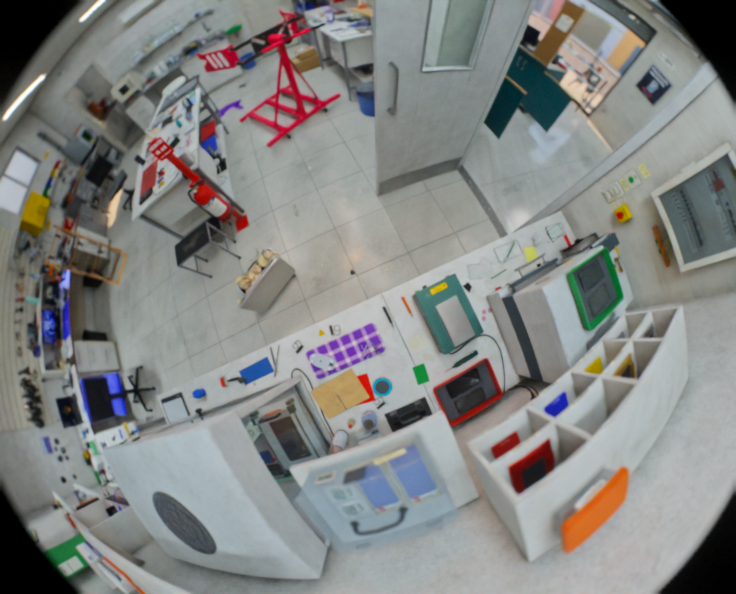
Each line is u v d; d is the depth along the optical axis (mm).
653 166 349
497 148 1964
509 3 318
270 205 1937
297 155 2010
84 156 1402
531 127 2021
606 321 537
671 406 185
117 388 1286
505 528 293
